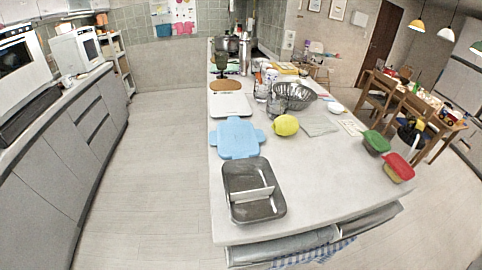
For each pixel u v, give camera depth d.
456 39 1.486
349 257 0.903
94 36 1.236
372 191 0.391
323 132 0.583
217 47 1.274
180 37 2.270
